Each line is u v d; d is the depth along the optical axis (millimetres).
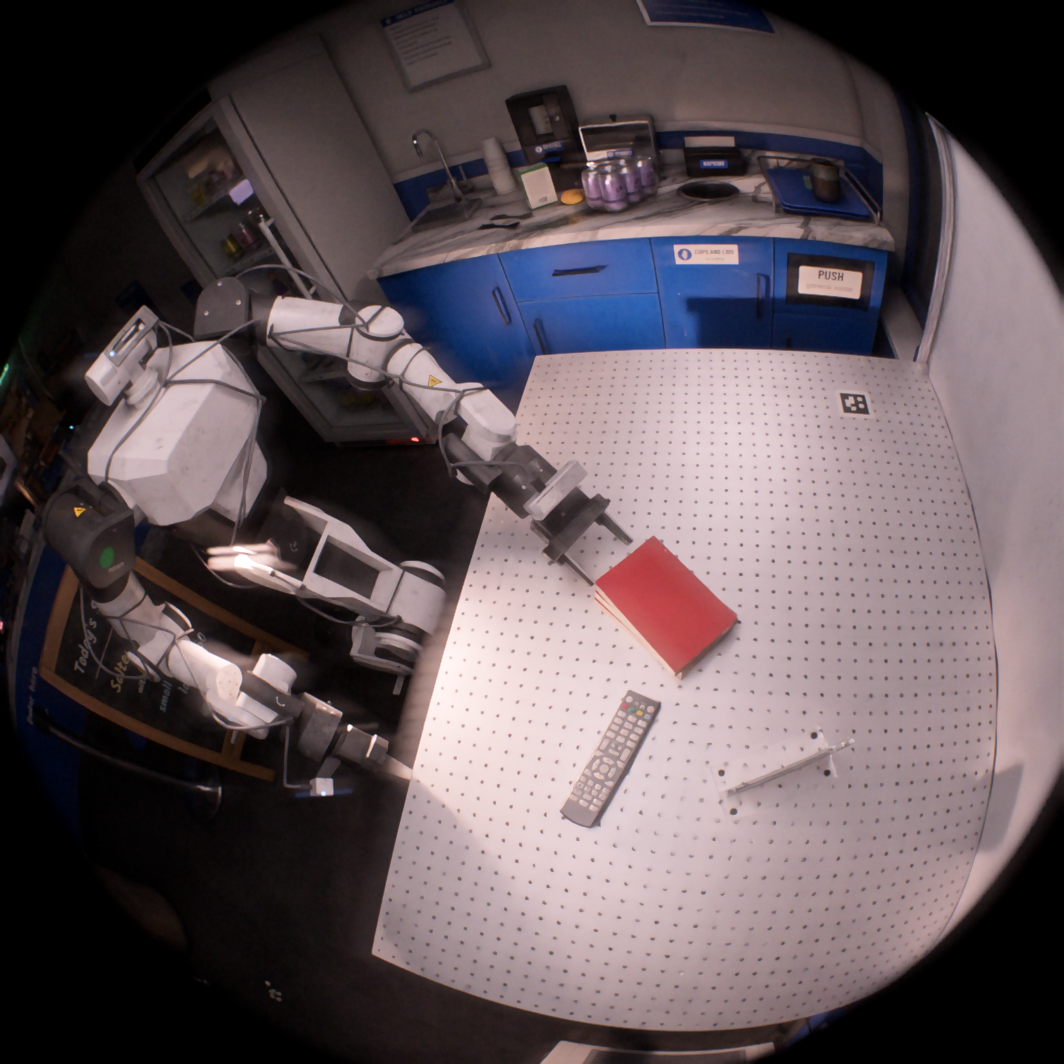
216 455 604
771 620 657
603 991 439
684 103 1113
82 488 472
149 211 1616
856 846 457
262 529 785
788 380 871
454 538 1878
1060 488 344
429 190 1598
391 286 1452
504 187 1448
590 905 518
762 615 665
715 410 878
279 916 1215
